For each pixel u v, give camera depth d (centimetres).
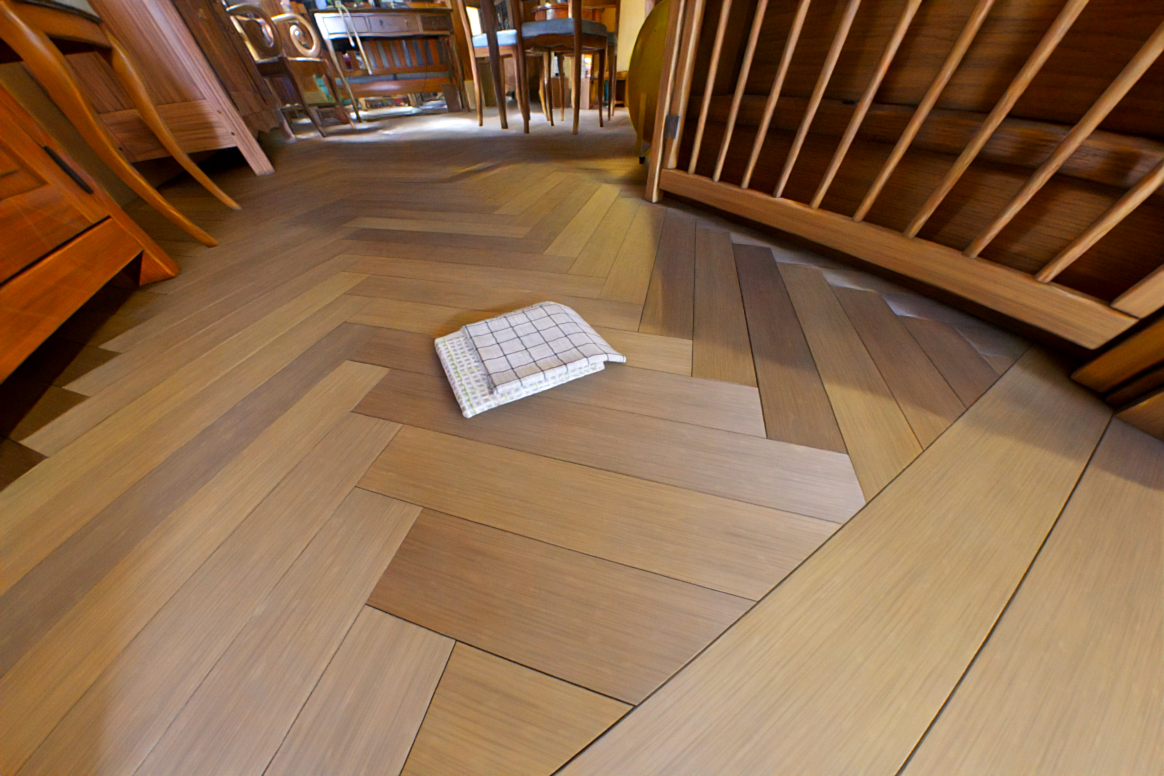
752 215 59.3
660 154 71.7
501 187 94.9
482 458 28.2
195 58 99.8
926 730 15.8
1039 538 22.1
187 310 48.7
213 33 123.2
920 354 36.9
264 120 149.8
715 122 63.2
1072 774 14.1
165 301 51.4
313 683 17.7
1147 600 18.9
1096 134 31.0
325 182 110.5
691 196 69.4
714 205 65.5
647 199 80.8
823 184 47.9
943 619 19.1
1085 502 23.8
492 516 24.5
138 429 31.5
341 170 125.2
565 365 32.3
